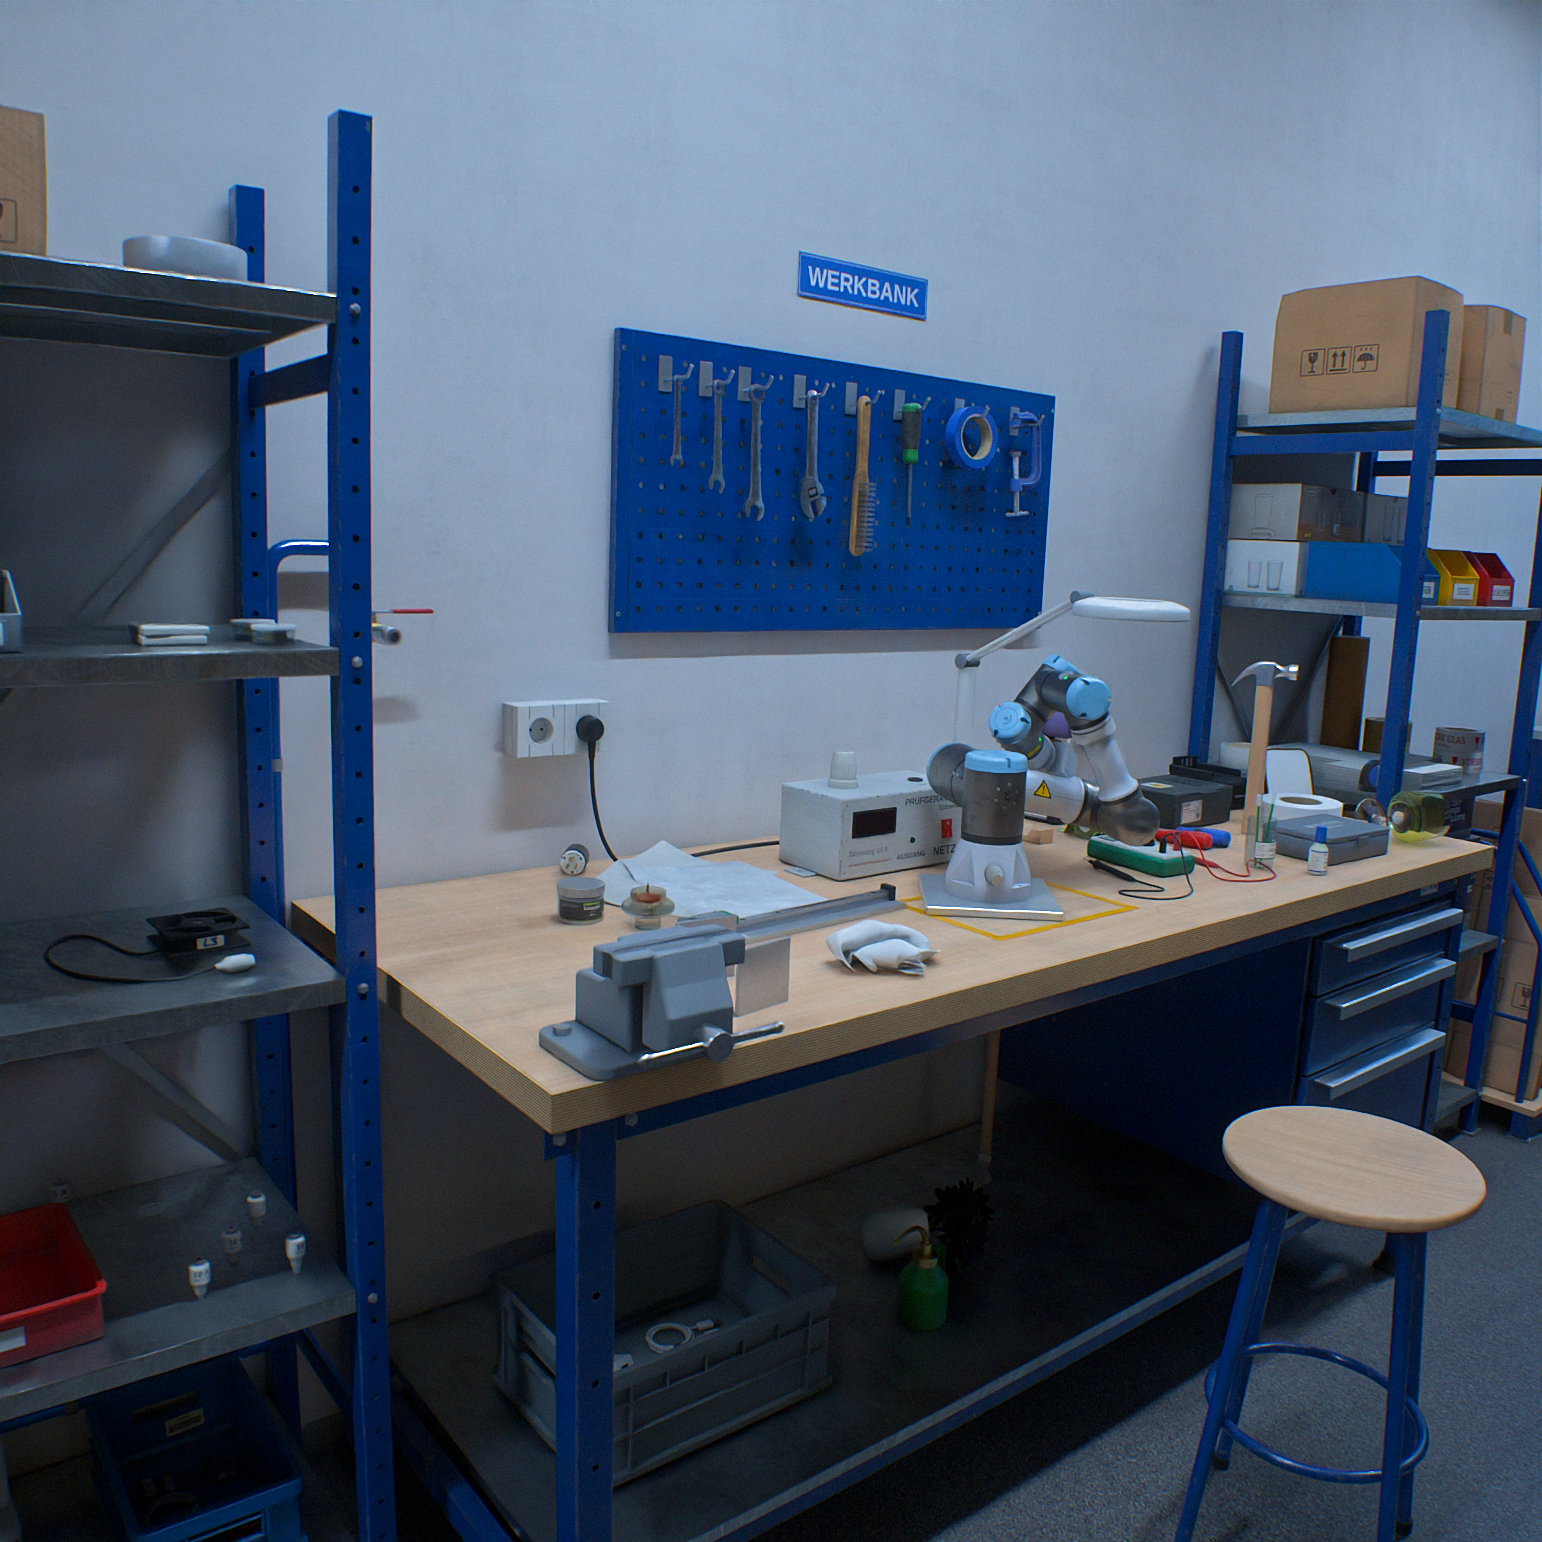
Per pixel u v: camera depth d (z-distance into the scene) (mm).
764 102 2027
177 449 1578
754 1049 1315
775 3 2011
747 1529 1586
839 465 2212
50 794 1548
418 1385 1778
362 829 1380
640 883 1908
